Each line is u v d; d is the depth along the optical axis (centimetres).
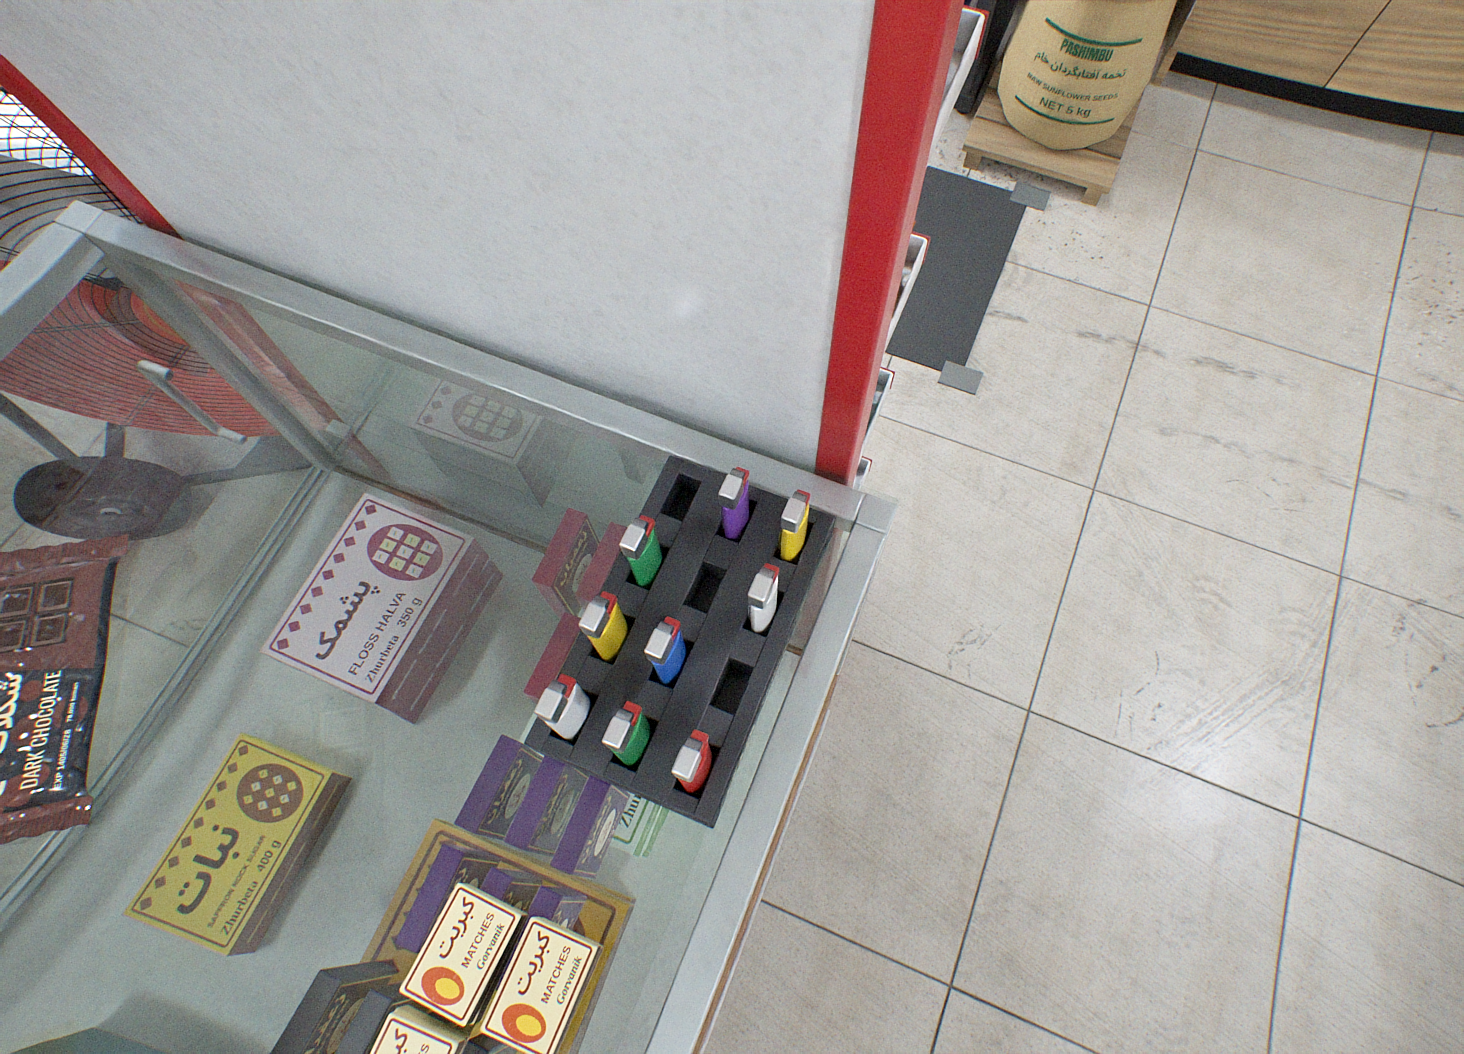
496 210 48.4
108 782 88.7
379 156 48.3
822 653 53.9
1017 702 142.0
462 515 99.8
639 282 49.0
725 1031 124.6
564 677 45.3
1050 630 146.5
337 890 85.2
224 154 54.7
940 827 134.8
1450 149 184.6
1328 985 127.3
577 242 48.0
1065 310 170.4
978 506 154.8
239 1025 81.1
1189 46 180.7
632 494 79.3
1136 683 143.2
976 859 133.1
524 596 96.2
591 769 47.8
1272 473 157.4
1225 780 137.5
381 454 99.5
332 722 91.1
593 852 62.9
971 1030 124.7
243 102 49.0
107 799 88.1
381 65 41.7
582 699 47.5
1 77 57.0
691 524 53.2
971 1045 124.0
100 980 82.8
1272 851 133.7
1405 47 168.7
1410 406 162.4
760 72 33.6
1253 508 154.8
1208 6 173.1
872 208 36.8
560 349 59.9
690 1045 46.1
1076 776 137.6
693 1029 46.4
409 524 87.6
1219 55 180.1
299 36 42.3
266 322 77.2
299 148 50.8
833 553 72.5
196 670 92.7
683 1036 48.2
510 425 76.0
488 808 60.2
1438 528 153.4
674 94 36.2
